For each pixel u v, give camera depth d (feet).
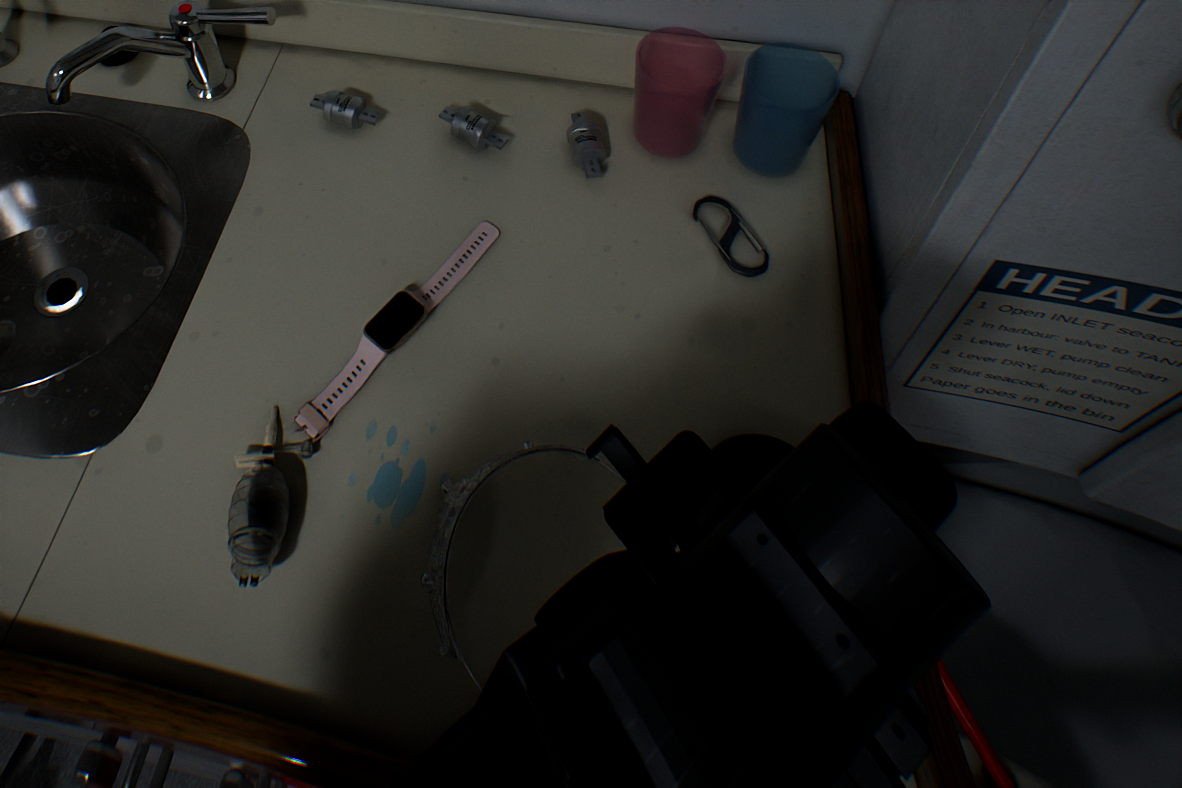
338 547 1.878
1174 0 1.379
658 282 2.271
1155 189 1.668
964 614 0.900
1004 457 2.520
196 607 1.811
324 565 1.855
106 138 2.802
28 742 3.622
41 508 1.960
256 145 2.646
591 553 1.846
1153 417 2.195
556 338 2.181
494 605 1.788
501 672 0.792
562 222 2.407
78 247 2.926
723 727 0.747
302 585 1.830
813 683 0.866
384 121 2.684
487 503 1.926
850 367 2.080
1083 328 2.016
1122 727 3.670
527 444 1.934
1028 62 1.539
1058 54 1.498
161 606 1.816
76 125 2.803
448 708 1.676
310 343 2.204
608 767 0.717
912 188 2.041
